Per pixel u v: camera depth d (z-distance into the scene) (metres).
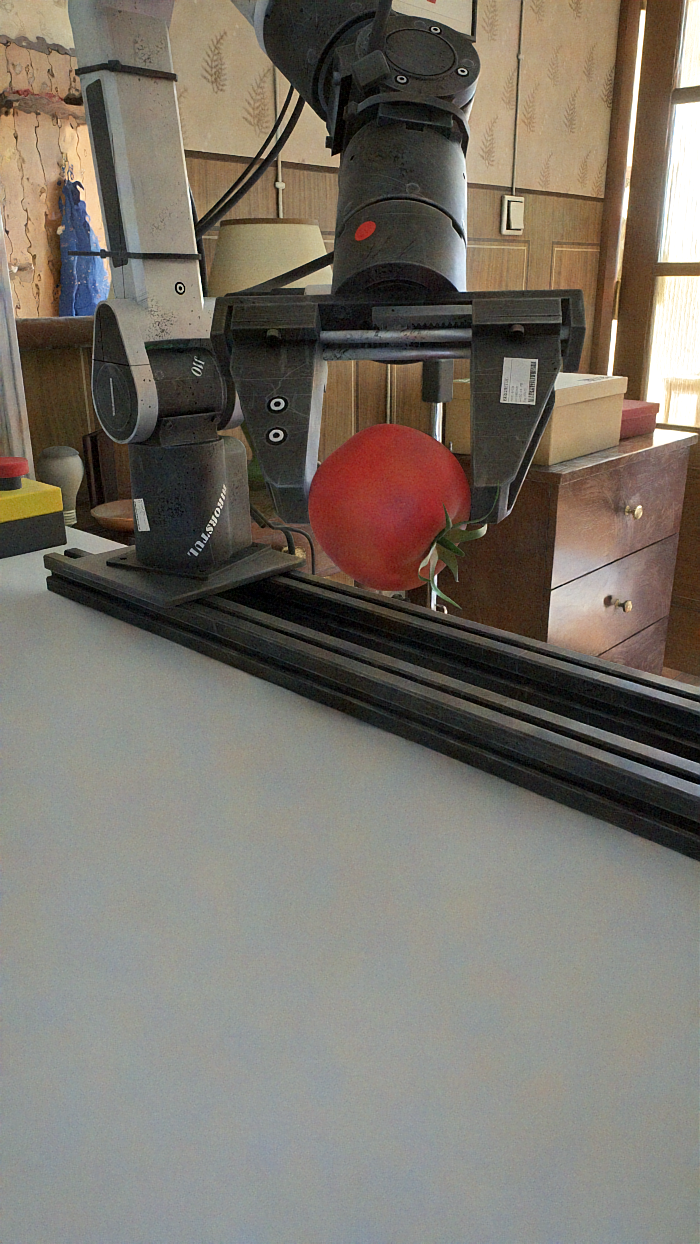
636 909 0.365
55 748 0.490
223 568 0.655
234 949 0.343
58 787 0.453
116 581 0.640
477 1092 0.283
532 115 2.116
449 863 0.393
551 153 2.206
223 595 0.707
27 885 0.380
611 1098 0.281
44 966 0.335
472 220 2.046
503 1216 0.246
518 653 0.532
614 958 0.338
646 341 2.575
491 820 0.424
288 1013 0.314
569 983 0.327
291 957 0.339
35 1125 0.273
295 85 0.460
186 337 0.624
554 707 0.521
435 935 0.351
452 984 0.326
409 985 0.326
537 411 0.342
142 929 0.354
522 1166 0.260
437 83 0.406
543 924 0.356
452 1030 0.306
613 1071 0.291
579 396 1.883
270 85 1.563
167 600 0.604
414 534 0.318
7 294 0.878
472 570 2.020
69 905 0.368
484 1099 0.281
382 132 0.396
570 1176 0.257
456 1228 0.243
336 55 0.425
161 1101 0.280
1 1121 0.274
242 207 1.580
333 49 0.434
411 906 0.367
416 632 0.578
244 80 1.523
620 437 2.157
